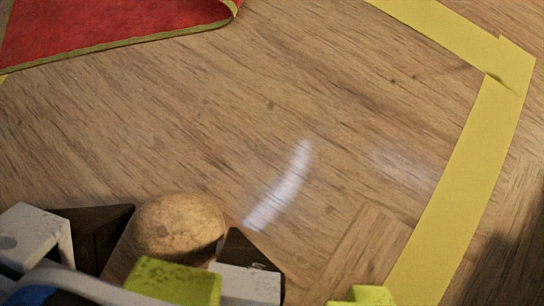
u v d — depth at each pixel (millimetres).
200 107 197
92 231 102
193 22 218
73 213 108
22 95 188
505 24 242
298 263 167
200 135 190
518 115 211
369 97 208
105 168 177
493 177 193
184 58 209
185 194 141
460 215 182
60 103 189
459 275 168
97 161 178
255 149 190
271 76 209
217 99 200
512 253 174
